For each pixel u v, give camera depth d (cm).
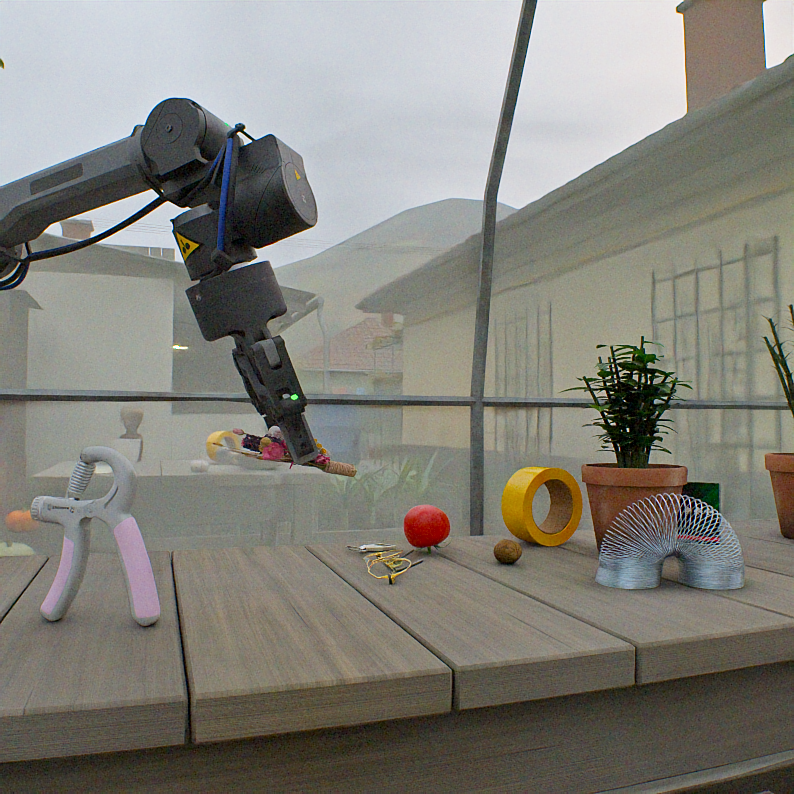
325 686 49.0
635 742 63.3
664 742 64.3
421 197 122.6
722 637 59.9
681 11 120.3
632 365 94.6
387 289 122.5
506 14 113.8
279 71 107.1
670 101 127.4
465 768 58.0
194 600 71.2
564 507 107.9
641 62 122.8
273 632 60.7
